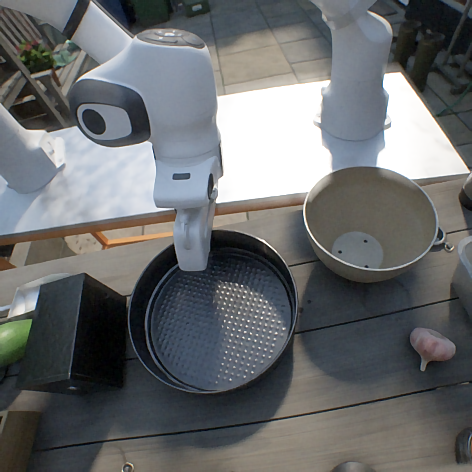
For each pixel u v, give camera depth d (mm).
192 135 342
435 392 373
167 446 386
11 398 453
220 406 406
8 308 518
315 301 471
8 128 663
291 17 3134
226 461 367
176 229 378
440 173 590
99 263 577
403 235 462
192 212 396
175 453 380
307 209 448
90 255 592
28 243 1276
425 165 608
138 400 426
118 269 562
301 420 381
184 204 347
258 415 393
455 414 356
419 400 371
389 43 523
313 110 763
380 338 423
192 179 352
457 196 535
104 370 402
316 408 387
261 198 628
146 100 314
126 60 297
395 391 382
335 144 681
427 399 370
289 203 647
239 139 740
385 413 370
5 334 441
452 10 2186
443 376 381
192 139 345
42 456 401
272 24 3093
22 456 393
